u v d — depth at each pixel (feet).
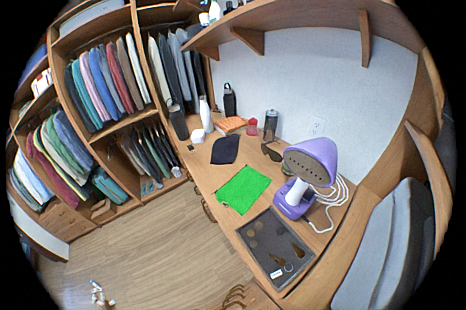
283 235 1.028
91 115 2.078
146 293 2.094
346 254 0.691
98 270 2.157
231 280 2.590
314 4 0.411
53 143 1.428
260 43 1.531
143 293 2.071
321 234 0.984
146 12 1.504
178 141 2.526
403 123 0.542
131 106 2.698
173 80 2.995
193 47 2.254
